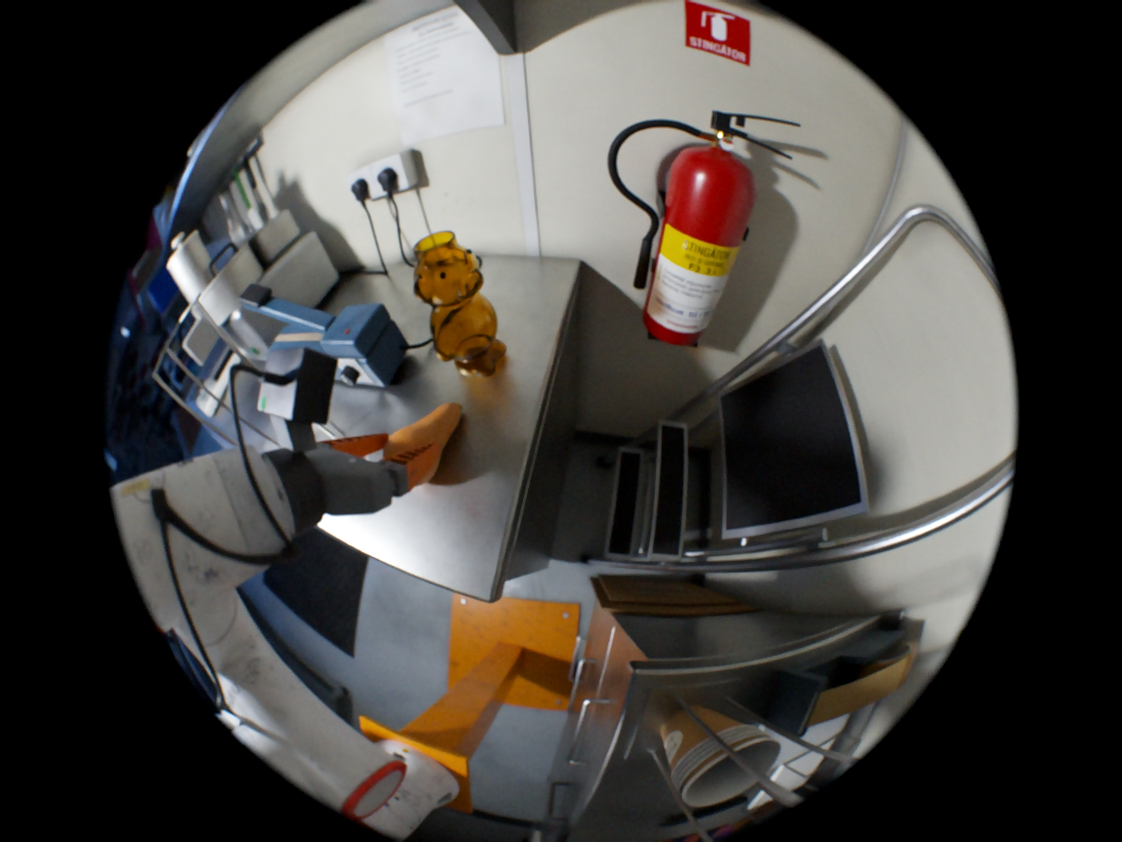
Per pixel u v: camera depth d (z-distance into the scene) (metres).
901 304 0.206
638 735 0.147
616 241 0.481
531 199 0.426
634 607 0.557
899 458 0.224
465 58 0.165
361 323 0.304
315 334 0.355
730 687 0.163
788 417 0.397
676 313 0.441
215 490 0.063
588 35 0.128
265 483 0.097
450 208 0.454
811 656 0.157
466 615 0.915
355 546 0.273
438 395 0.375
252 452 0.100
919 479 0.168
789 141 0.191
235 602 0.058
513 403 0.365
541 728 0.658
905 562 0.147
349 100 0.179
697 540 1.046
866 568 0.234
